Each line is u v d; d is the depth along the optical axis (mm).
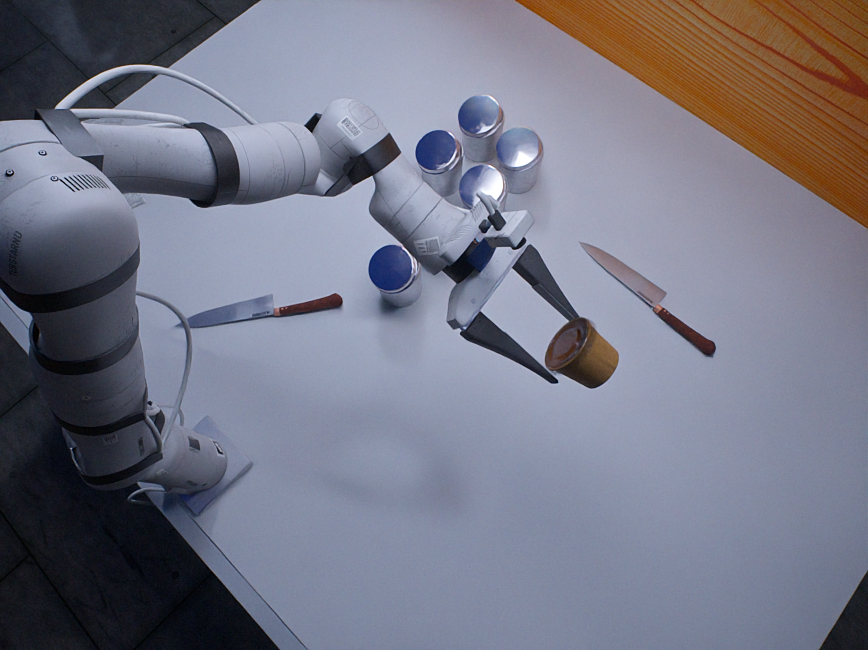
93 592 1667
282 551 933
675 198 1155
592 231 1131
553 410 1008
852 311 1064
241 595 914
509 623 891
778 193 1156
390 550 932
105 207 350
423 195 603
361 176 590
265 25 1338
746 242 1118
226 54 1308
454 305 626
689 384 1020
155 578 1678
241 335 1066
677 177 1172
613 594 903
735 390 1015
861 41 895
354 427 1003
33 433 1835
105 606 1653
